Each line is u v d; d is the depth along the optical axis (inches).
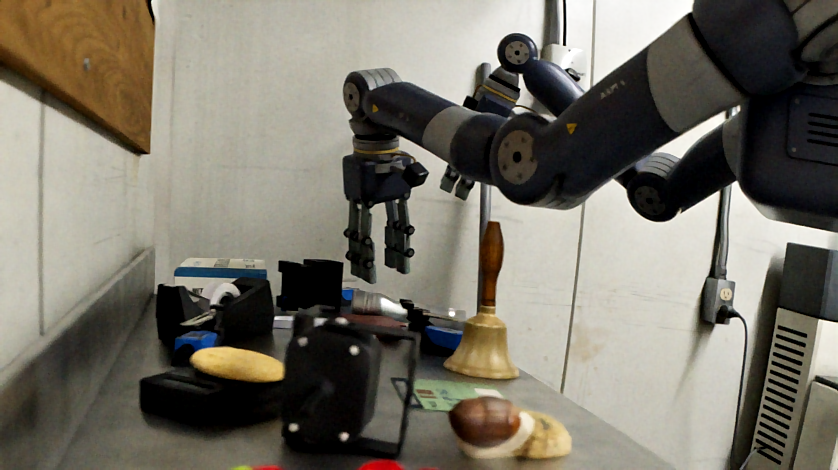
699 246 59.54
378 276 59.34
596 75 54.11
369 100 34.32
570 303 60.88
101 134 26.51
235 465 18.73
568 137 24.53
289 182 56.39
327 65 53.30
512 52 40.59
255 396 23.55
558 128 24.82
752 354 63.37
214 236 57.52
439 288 59.92
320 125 54.95
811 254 54.51
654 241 59.26
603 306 61.10
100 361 24.80
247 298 34.87
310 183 56.50
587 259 59.61
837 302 53.48
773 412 61.14
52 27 14.65
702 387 64.24
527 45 40.08
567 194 26.38
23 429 14.17
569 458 20.47
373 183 37.59
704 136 36.01
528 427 19.95
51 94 17.51
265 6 51.41
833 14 14.87
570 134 24.42
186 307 32.25
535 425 19.95
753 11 16.69
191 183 55.97
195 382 22.83
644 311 61.43
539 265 59.63
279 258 58.42
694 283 60.72
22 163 15.38
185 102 53.74
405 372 29.77
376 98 33.89
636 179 40.77
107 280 30.92
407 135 33.12
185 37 51.94
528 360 62.44
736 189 57.78
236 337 35.19
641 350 62.66
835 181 19.81
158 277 57.61
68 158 20.57
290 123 54.78
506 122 27.13
